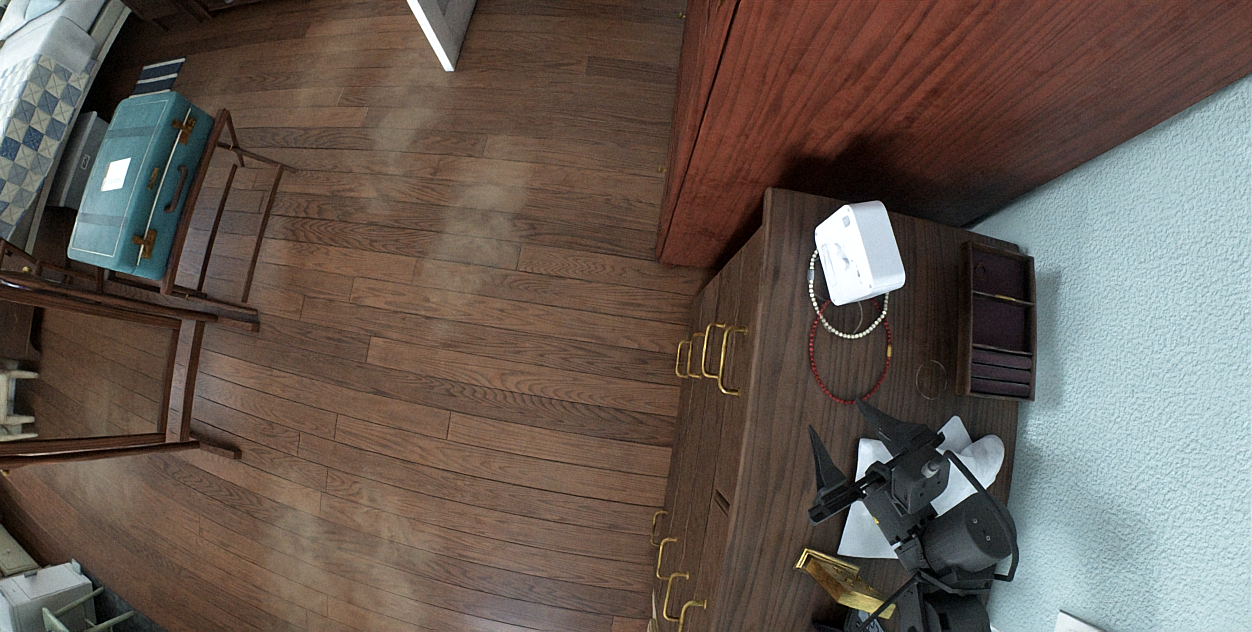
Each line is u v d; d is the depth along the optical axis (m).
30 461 0.622
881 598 0.421
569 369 1.475
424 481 1.412
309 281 1.521
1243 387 0.217
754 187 0.801
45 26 1.110
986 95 0.414
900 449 0.418
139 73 1.735
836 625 0.508
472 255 1.537
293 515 1.379
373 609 1.329
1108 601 0.320
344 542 1.368
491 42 1.684
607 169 1.588
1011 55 0.343
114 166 0.883
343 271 1.527
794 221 0.597
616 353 1.484
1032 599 0.443
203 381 1.453
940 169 0.597
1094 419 0.427
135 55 1.768
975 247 0.532
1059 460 0.474
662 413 1.454
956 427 0.548
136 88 1.703
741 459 0.549
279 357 1.474
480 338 1.490
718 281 0.983
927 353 0.568
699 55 0.577
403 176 1.589
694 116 0.616
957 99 0.439
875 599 0.410
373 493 1.401
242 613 1.298
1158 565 0.271
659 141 1.607
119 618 1.154
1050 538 0.450
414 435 1.436
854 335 0.572
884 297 0.579
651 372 1.475
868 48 0.407
